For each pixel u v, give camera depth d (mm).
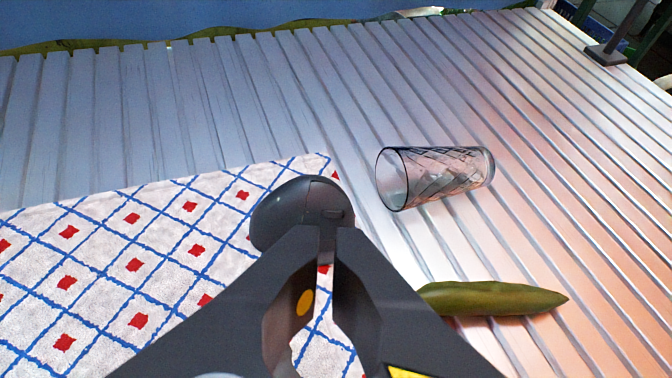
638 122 662
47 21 624
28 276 386
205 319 94
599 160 589
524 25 852
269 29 901
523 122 631
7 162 477
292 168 512
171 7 648
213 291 395
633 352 402
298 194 395
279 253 124
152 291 389
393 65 718
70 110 546
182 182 480
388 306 103
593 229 502
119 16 639
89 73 601
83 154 497
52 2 607
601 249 483
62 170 493
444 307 377
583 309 435
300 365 358
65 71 600
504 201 518
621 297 442
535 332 407
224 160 516
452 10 1246
